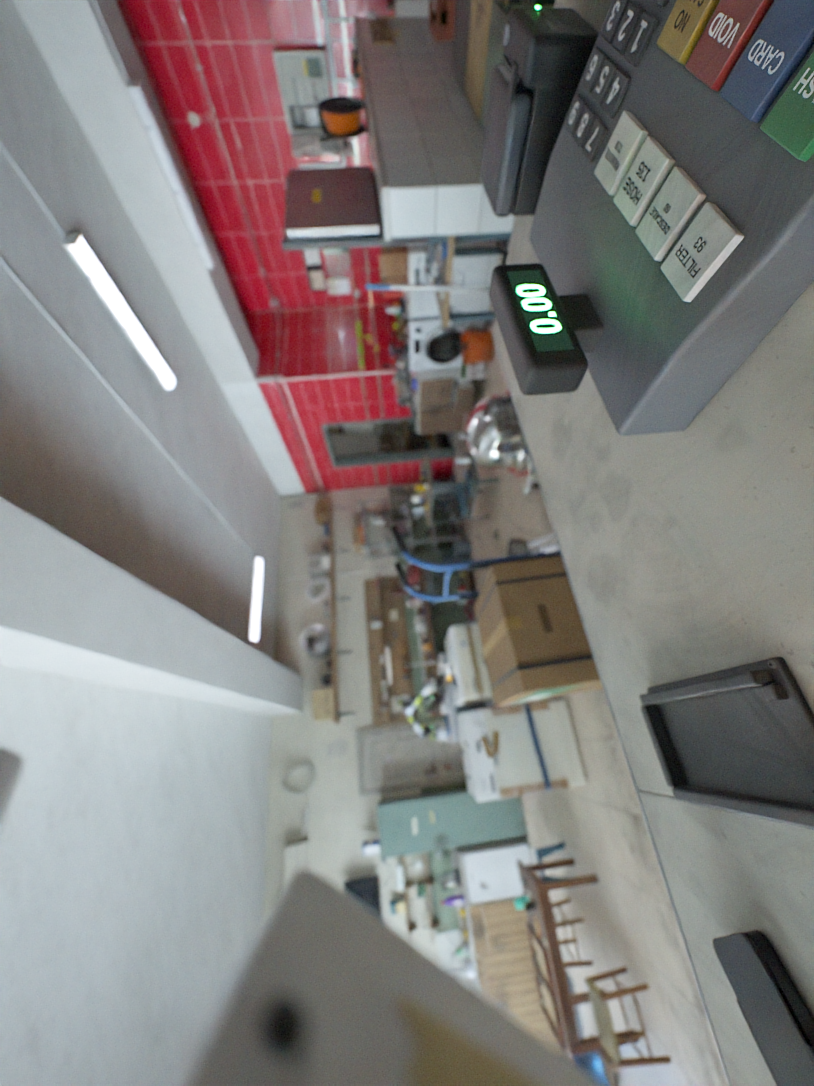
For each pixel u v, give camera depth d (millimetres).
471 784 3082
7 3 2449
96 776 2505
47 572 1800
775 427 304
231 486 5154
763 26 241
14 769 73
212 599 4304
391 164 1733
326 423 5977
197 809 3593
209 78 3820
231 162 4366
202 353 4703
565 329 379
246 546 5414
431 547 7023
